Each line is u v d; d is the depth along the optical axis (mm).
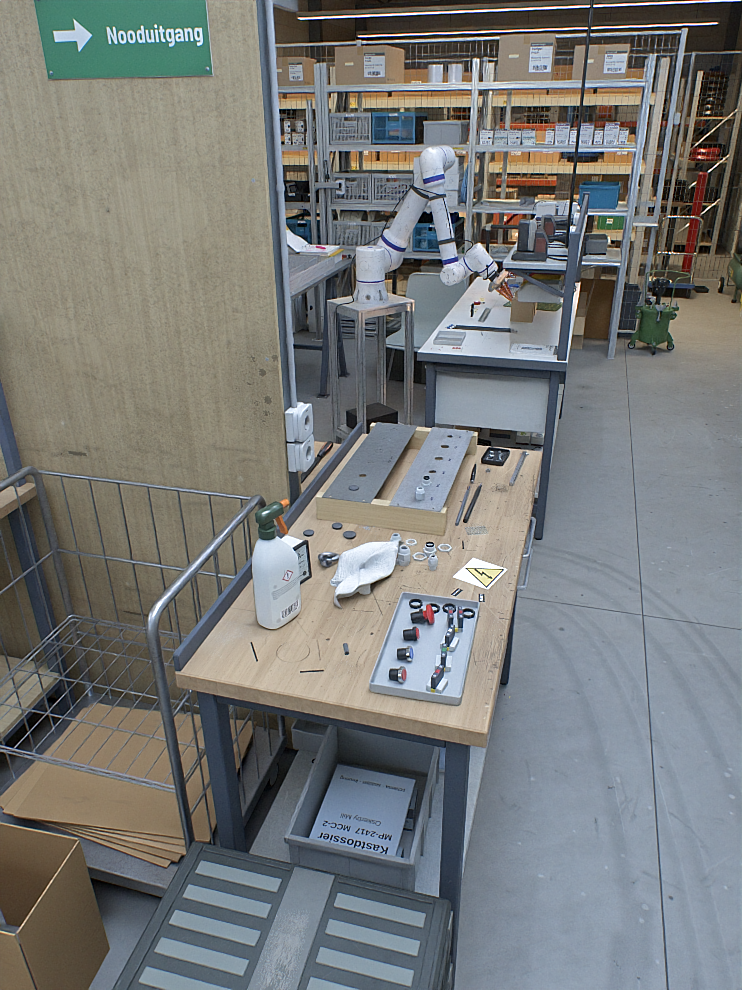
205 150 1617
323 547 1823
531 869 2035
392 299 4189
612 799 2239
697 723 2514
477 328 3644
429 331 5293
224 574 2046
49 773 2085
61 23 1577
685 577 3300
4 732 2181
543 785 2288
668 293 8425
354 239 6396
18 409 2077
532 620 3031
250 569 1688
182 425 1951
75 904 1676
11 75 1660
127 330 1869
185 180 1658
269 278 1707
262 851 1843
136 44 1554
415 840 1672
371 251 3984
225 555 2107
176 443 1982
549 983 1768
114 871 1857
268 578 1470
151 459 2028
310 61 6083
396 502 1883
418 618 1530
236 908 1423
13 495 2088
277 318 1761
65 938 1649
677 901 1949
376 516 1897
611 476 4219
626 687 2674
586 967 1801
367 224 6307
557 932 1878
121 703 2388
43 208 1783
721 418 4997
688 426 4876
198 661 1447
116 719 2269
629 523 3736
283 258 1720
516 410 3391
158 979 1307
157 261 1764
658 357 6244
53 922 1597
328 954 1343
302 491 2095
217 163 1622
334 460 2202
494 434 4089
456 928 1590
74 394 2001
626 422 4948
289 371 1846
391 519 1888
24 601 2424
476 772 2057
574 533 3653
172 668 2374
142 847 1899
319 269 4974
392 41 6199
